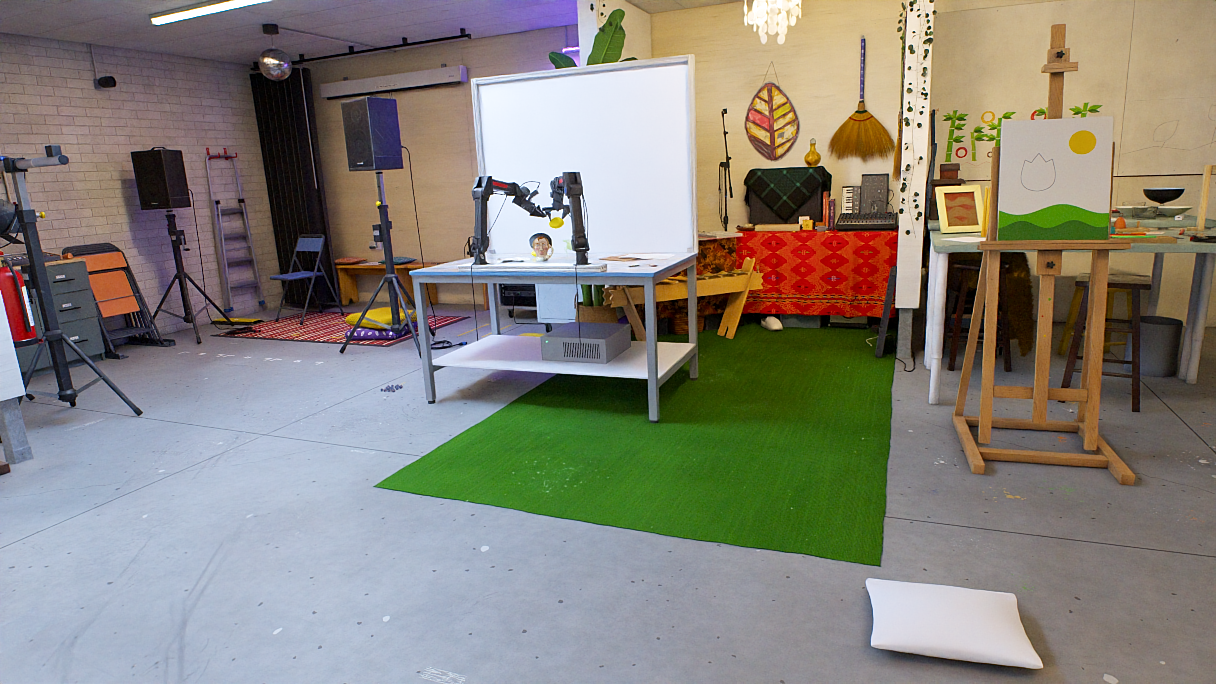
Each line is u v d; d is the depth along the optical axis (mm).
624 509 2650
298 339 5967
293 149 7017
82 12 4792
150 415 4083
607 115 4100
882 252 5062
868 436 3235
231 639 1981
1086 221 2760
